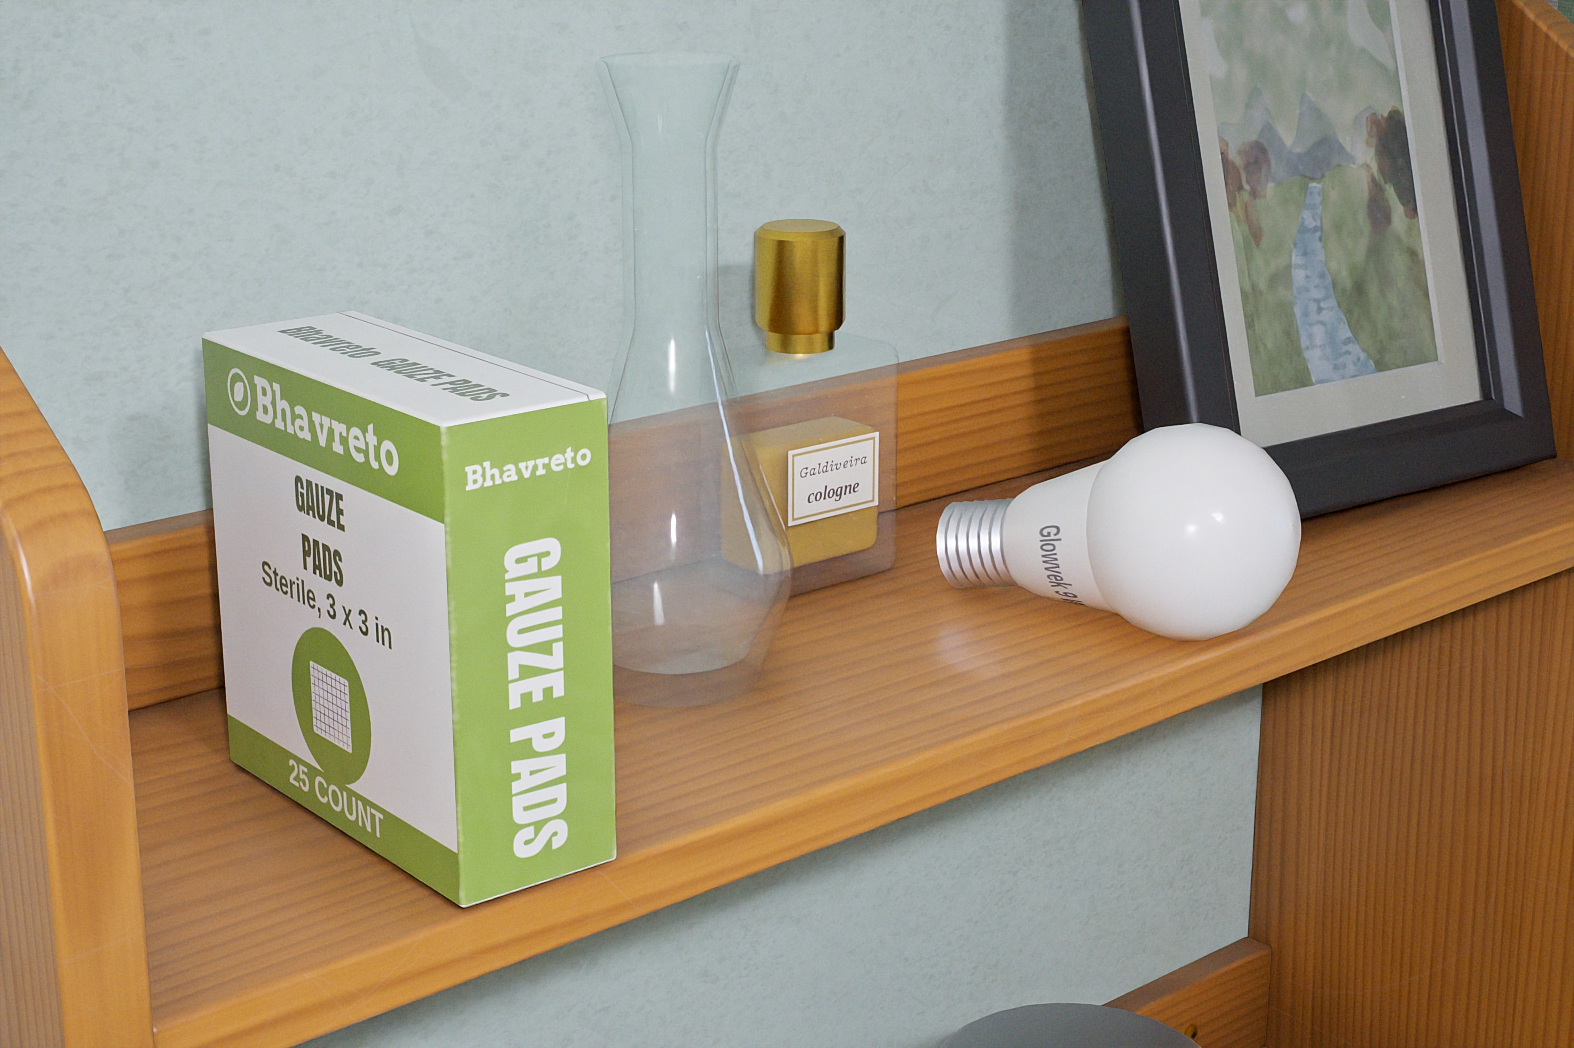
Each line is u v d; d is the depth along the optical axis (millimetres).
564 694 524
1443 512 802
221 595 584
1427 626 920
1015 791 897
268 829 562
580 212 710
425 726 518
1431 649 920
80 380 617
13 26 586
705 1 724
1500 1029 930
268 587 564
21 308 603
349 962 503
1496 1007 929
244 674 582
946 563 715
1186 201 750
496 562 506
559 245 707
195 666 641
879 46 774
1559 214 847
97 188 609
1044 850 915
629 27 707
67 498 444
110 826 454
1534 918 909
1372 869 961
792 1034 845
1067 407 849
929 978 887
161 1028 476
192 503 646
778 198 759
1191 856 978
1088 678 656
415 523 506
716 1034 820
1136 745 939
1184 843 973
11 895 464
